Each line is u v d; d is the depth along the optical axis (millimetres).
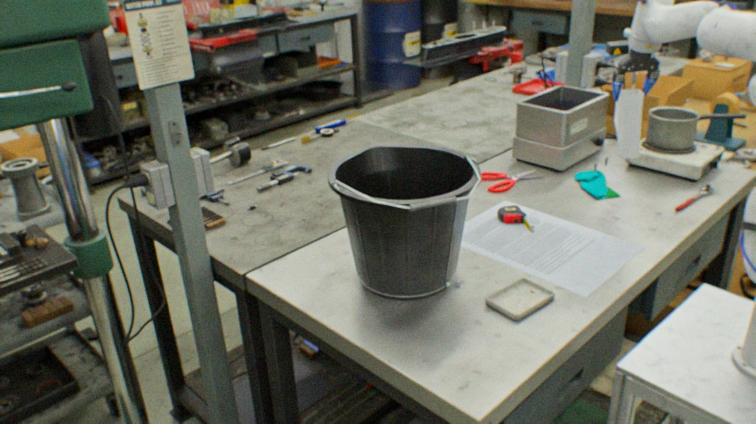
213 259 1602
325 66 5633
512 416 1212
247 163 2178
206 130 4902
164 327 2157
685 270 1819
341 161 1433
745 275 2552
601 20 5698
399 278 1345
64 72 1427
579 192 1860
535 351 1215
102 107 1525
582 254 1537
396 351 1231
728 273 2193
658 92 2505
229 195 1938
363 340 1266
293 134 5219
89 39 1459
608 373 2242
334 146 2299
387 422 2086
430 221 1271
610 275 1447
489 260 1528
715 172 1954
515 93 2835
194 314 1645
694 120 1903
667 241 1579
